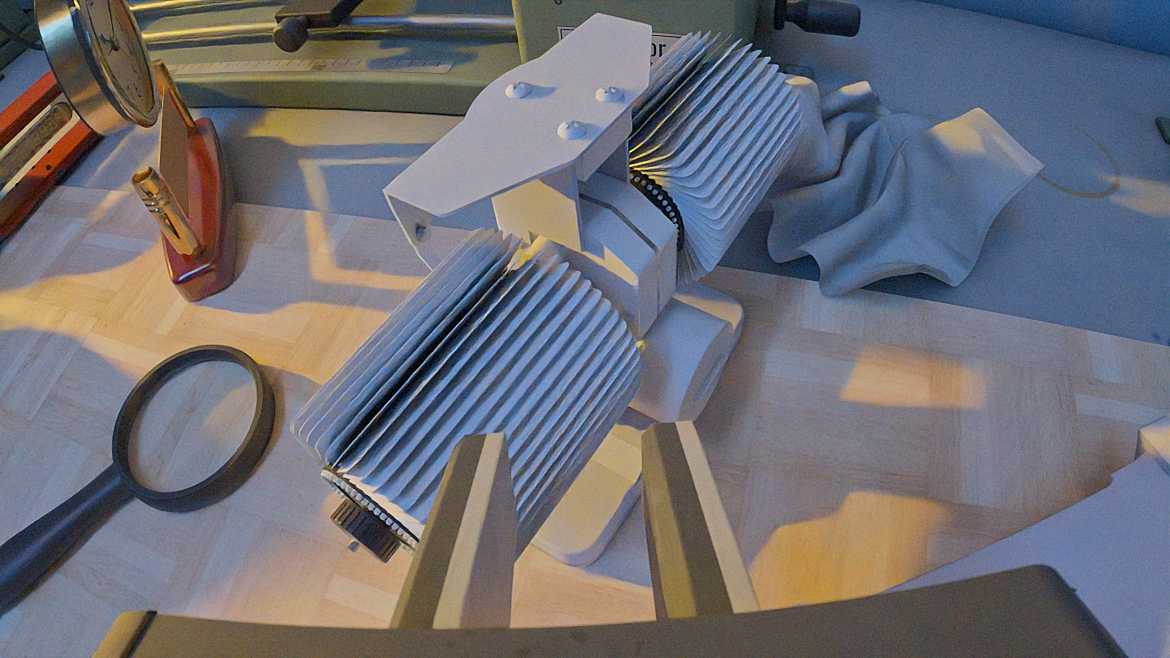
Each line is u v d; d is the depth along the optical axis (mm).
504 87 177
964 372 275
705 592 73
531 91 174
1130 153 358
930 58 429
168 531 261
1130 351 270
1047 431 252
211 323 332
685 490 95
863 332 293
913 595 54
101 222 399
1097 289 297
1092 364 269
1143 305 287
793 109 237
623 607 232
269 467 277
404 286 334
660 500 95
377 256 349
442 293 169
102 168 446
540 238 195
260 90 444
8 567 234
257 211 383
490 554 93
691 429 114
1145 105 390
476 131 166
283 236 366
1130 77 412
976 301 300
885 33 451
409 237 170
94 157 458
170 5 521
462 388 152
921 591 54
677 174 202
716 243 215
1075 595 52
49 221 411
